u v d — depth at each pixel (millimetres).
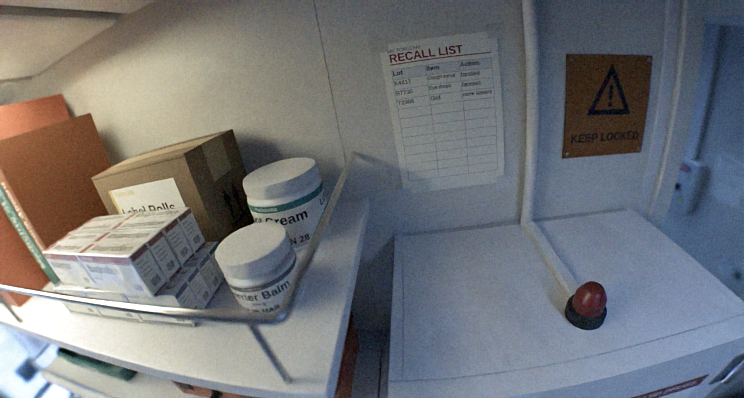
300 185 306
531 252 356
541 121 355
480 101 352
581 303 233
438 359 248
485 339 257
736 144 731
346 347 445
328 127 391
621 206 397
